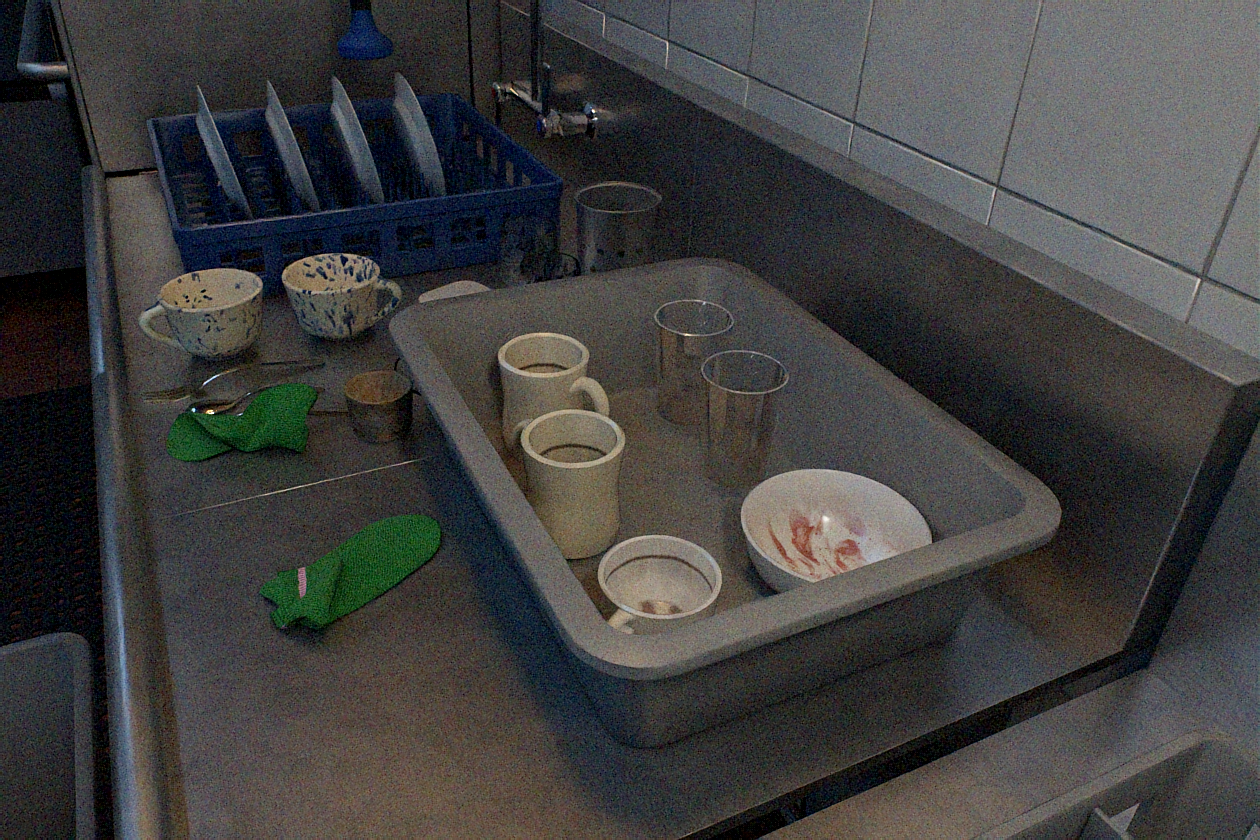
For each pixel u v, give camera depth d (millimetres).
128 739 630
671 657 564
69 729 1222
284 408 943
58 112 2812
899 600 686
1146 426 703
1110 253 758
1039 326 772
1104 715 706
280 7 1575
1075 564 789
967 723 707
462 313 940
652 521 871
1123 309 724
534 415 912
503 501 683
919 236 874
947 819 629
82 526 2219
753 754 666
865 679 727
